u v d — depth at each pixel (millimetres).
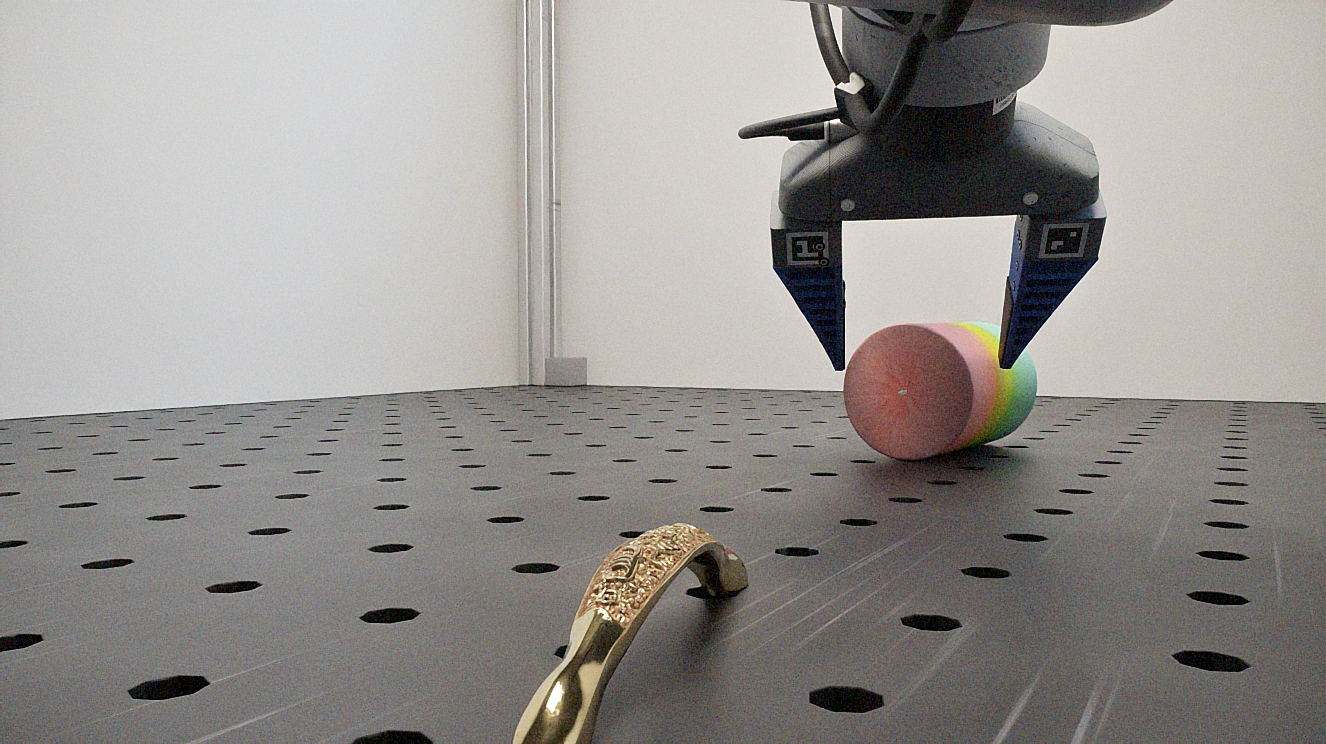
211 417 774
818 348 1121
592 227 1266
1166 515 336
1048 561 268
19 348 761
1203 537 299
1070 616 215
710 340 1188
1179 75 936
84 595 235
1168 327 947
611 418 752
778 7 1133
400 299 1102
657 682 175
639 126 1228
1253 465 466
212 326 902
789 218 440
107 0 815
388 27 1081
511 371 1270
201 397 894
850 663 184
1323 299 886
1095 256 428
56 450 546
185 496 384
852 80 372
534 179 1259
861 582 246
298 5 979
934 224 1053
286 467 470
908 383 484
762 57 1144
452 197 1171
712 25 1175
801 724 155
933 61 349
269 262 954
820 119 381
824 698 172
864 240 1091
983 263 1030
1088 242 423
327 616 217
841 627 207
